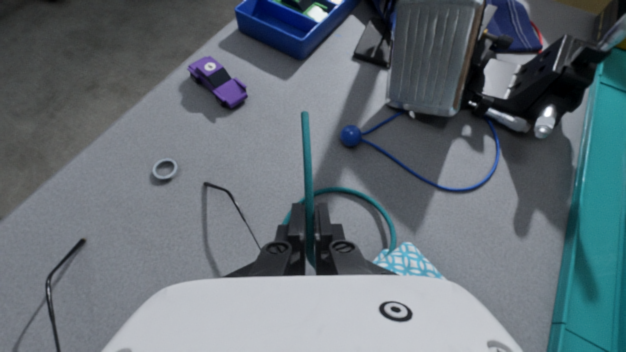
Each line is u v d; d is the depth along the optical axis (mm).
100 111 1237
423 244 263
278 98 336
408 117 331
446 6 259
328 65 365
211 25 1523
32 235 253
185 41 1459
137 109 321
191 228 261
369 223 270
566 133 329
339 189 280
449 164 303
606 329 232
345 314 75
